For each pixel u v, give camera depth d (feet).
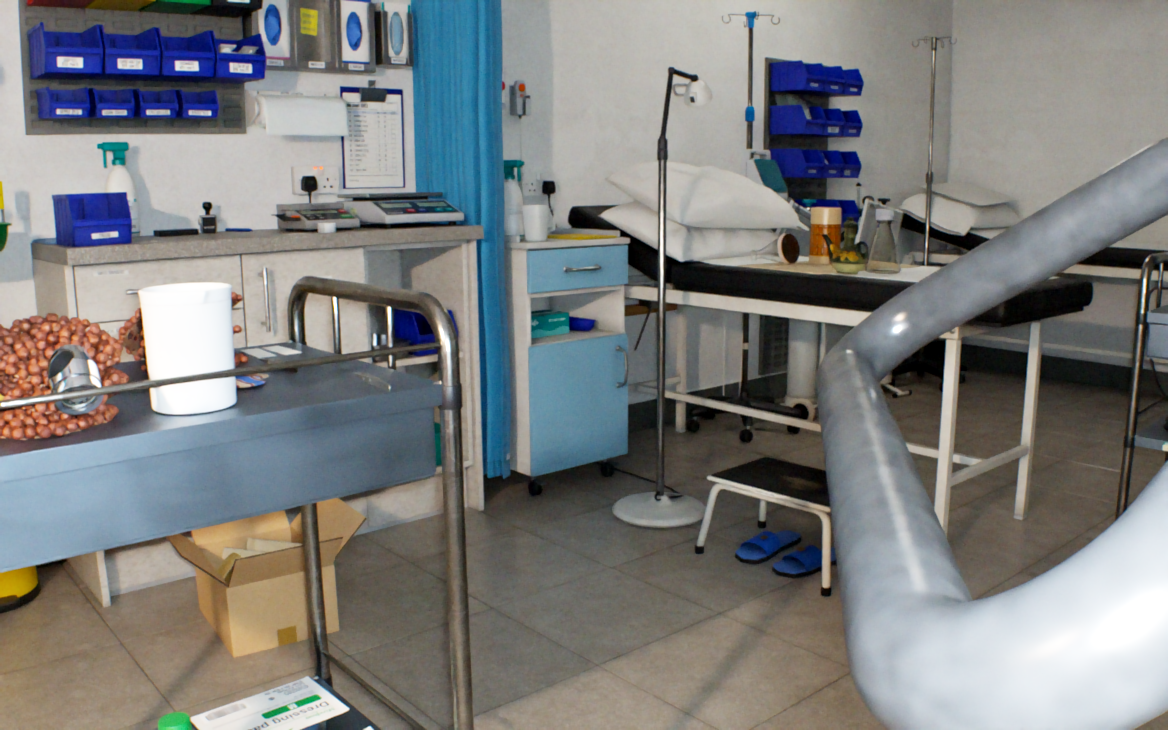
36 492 2.802
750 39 12.550
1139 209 1.256
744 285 9.901
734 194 10.781
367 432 3.531
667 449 12.557
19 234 8.109
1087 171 15.924
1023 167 16.777
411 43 9.997
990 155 17.214
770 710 6.288
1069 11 15.713
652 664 6.931
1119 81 15.280
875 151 16.274
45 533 2.835
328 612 7.374
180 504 3.107
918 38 16.688
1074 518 9.786
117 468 2.956
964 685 0.519
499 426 10.243
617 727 6.110
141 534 3.034
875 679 0.589
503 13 11.053
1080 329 16.411
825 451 1.119
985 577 8.357
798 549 8.633
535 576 8.521
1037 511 10.025
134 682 6.583
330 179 9.868
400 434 3.624
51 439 2.868
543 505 10.405
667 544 9.262
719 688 6.583
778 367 15.248
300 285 4.488
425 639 7.323
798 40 14.547
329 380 3.736
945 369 8.382
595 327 11.382
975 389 16.048
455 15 9.601
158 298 3.089
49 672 6.674
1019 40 16.463
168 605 7.855
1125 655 0.467
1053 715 0.486
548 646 7.215
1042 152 16.473
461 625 3.844
